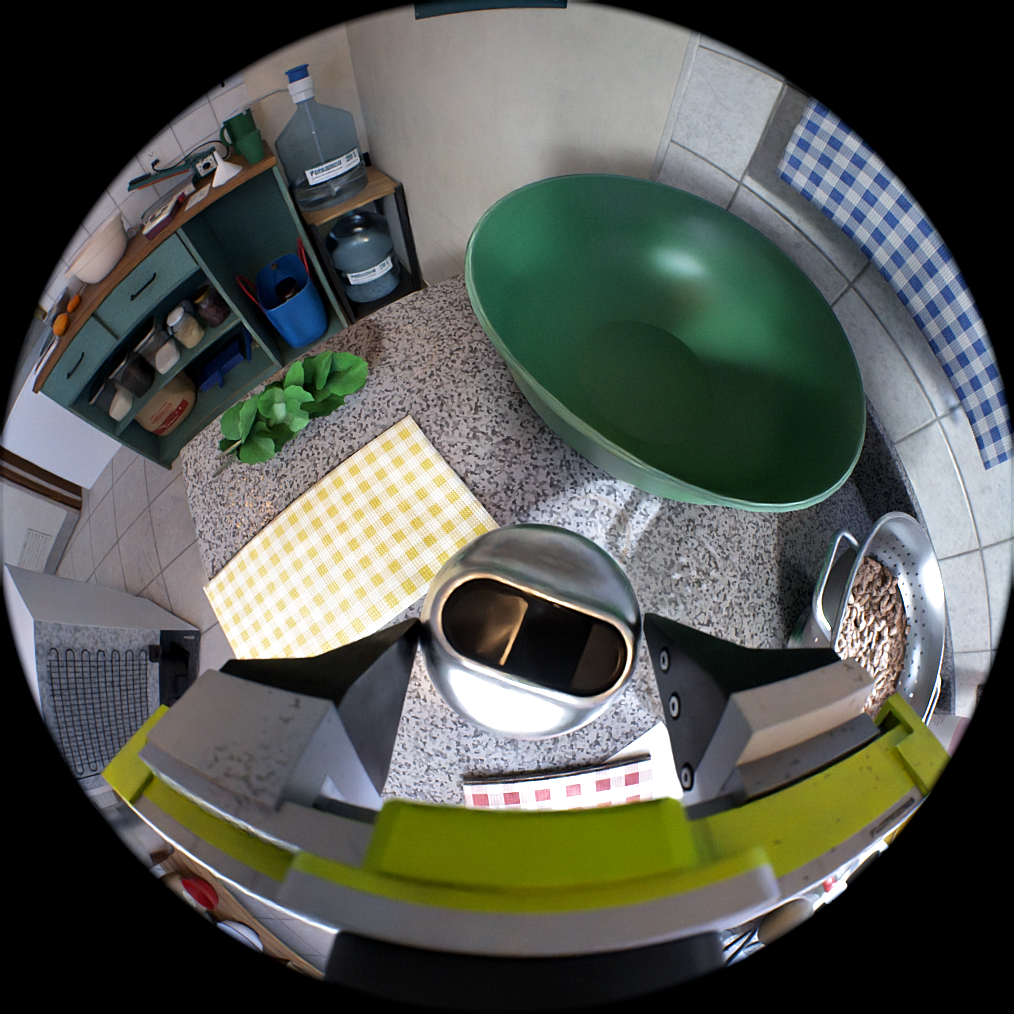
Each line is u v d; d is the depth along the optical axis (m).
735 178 0.216
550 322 0.283
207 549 0.257
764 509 0.145
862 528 0.274
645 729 0.232
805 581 0.260
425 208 0.912
